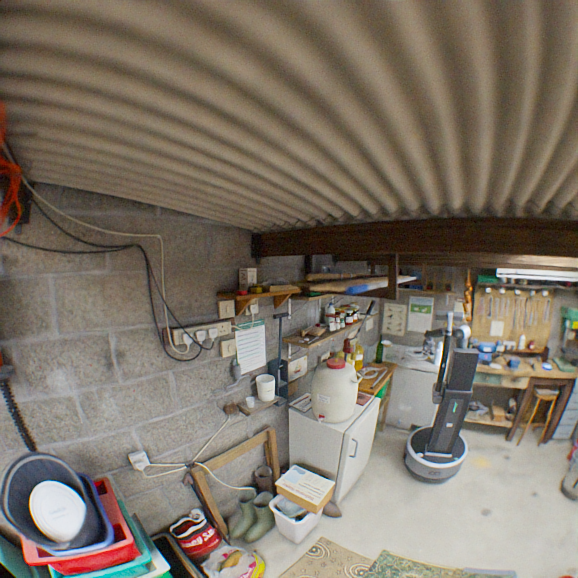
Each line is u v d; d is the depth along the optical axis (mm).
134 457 658
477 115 218
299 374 1606
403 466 1529
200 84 241
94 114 251
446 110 240
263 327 1316
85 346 596
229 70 214
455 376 1324
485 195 477
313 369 1400
